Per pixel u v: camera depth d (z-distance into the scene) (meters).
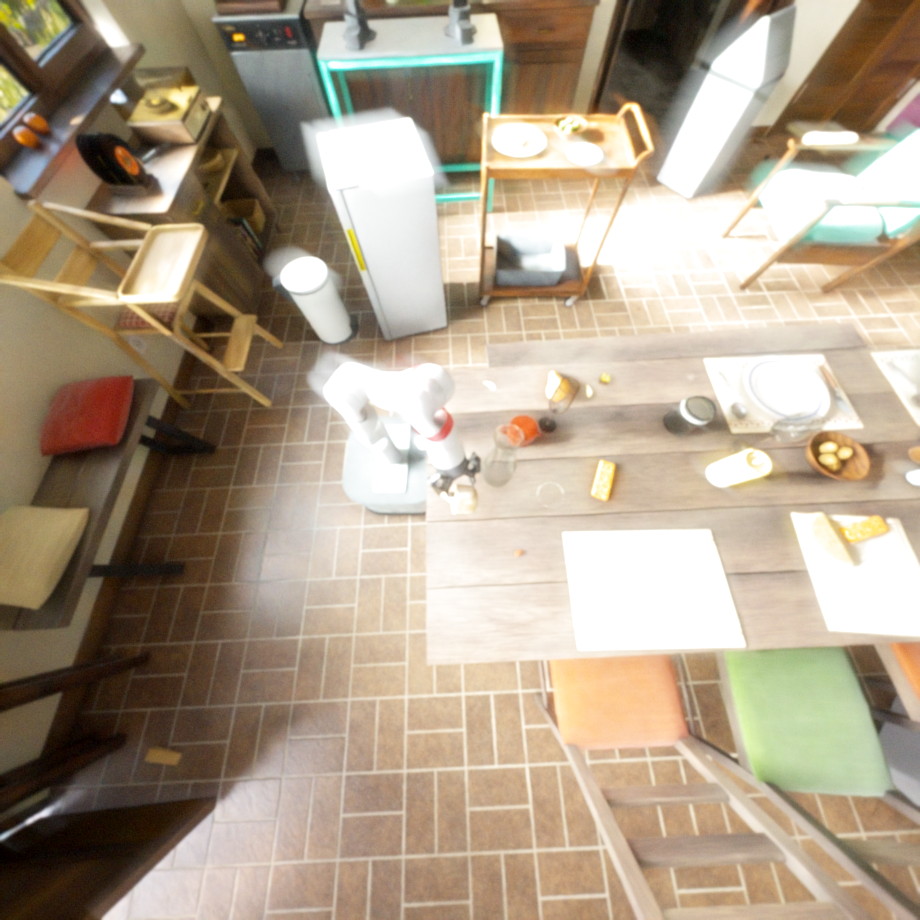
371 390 0.552
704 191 2.521
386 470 1.353
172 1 1.938
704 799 0.700
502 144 1.431
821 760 0.848
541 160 1.399
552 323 2.038
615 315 2.054
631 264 2.227
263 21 1.850
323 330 1.884
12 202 1.188
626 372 0.984
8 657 1.122
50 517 1.045
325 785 1.205
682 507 0.824
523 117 1.498
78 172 1.404
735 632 0.711
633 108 1.443
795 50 2.323
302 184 2.644
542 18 1.867
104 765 1.238
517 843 1.137
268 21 1.851
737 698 0.914
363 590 1.460
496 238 2.001
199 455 1.730
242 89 2.382
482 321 2.054
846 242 1.811
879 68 2.433
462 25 1.636
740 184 2.547
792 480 0.846
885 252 1.824
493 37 1.700
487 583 0.763
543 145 1.406
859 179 1.899
